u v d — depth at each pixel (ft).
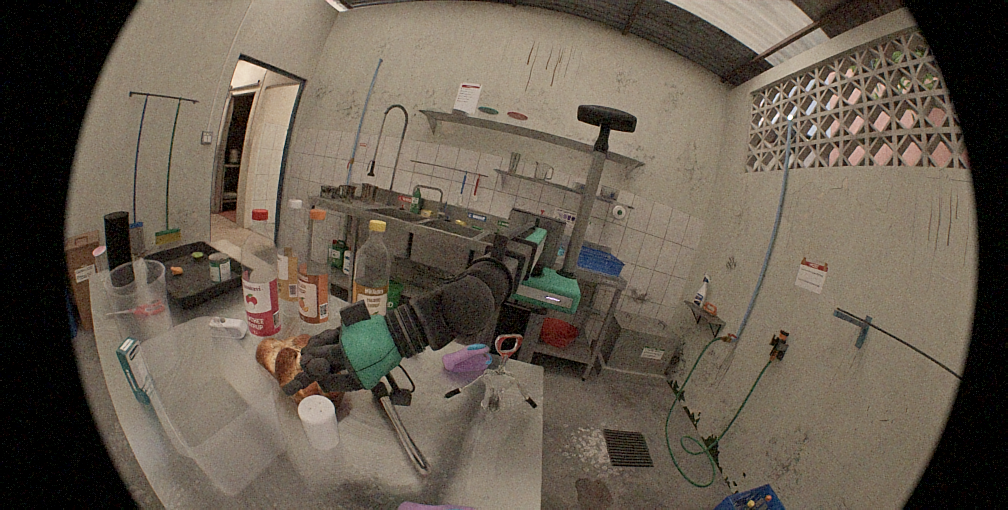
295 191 8.064
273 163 9.738
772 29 3.088
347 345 0.726
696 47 5.501
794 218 3.645
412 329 0.881
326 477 0.743
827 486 1.114
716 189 6.790
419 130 7.384
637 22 5.597
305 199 8.087
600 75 6.678
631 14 5.239
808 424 2.097
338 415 1.114
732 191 5.973
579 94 6.856
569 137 7.133
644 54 6.384
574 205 7.474
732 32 4.077
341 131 7.515
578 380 6.357
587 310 7.536
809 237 3.193
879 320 1.396
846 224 2.299
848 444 1.174
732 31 4.054
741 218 5.461
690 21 4.569
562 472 3.539
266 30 4.092
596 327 8.112
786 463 2.120
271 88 7.616
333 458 0.856
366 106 7.222
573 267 3.469
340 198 6.834
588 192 3.264
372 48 6.877
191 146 3.345
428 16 6.564
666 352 6.524
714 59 5.546
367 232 6.167
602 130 3.093
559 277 3.355
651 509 2.796
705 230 7.097
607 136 3.095
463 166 7.494
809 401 2.284
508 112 6.456
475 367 1.925
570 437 4.390
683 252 7.454
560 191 7.431
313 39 6.194
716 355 5.228
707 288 6.401
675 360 6.914
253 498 0.427
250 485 0.470
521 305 3.890
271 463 0.638
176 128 2.605
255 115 7.563
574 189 6.427
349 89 7.219
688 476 3.447
